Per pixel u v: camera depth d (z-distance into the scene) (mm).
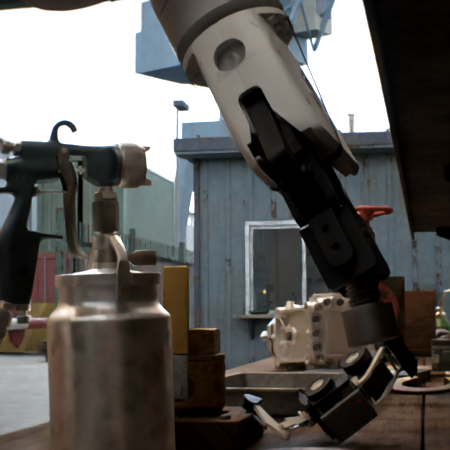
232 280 8969
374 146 8523
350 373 974
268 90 585
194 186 9077
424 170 881
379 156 8806
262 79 588
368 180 8803
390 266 8716
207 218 9042
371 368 954
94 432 746
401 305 2622
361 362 965
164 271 936
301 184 577
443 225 1457
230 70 611
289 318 2060
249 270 8941
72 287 770
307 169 576
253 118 587
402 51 473
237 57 605
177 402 947
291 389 1183
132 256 808
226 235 8999
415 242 8691
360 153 8837
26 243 770
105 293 762
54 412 769
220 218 9027
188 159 9277
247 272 8936
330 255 578
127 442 748
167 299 933
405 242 8714
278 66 588
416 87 550
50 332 774
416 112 621
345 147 626
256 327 8901
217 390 959
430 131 687
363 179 8818
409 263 8695
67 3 658
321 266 586
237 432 898
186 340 928
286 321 2061
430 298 2766
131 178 799
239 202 9006
